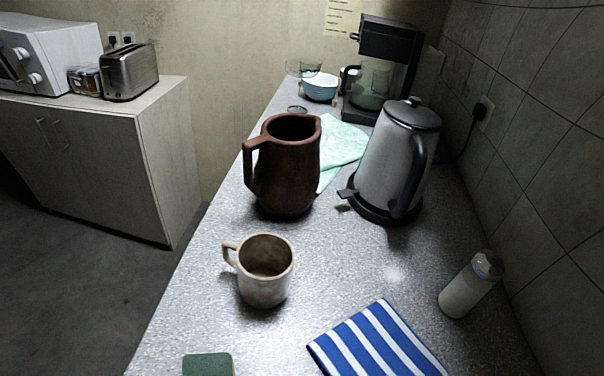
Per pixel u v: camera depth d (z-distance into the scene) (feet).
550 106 1.395
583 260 1.086
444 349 1.241
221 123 4.812
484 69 2.198
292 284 1.504
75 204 4.631
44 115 3.405
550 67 1.428
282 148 1.541
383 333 1.282
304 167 1.633
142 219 4.437
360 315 1.351
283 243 1.370
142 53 3.460
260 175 1.723
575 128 1.223
